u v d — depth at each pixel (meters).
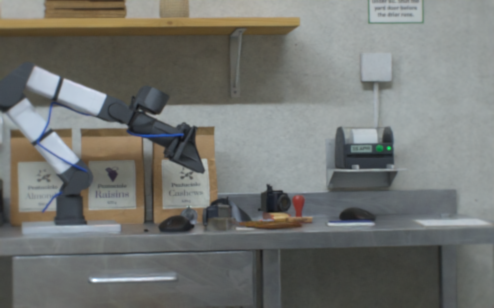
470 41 3.534
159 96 3.092
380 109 3.509
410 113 3.517
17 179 3.240
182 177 3.283
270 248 2.872
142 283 2.840
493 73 3.540
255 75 3.476
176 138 3.088
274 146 3.481
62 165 3.026
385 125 3.510
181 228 2.924
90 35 3.410
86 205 3.274
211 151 3.296
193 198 3.285
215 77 3.465
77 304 2.826
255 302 3.411
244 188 3.472
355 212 3.183
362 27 3.505
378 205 3.491
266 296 2.896
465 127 3.532
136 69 3.445
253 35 3.476
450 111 3.528
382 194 3.492
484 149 3.537
